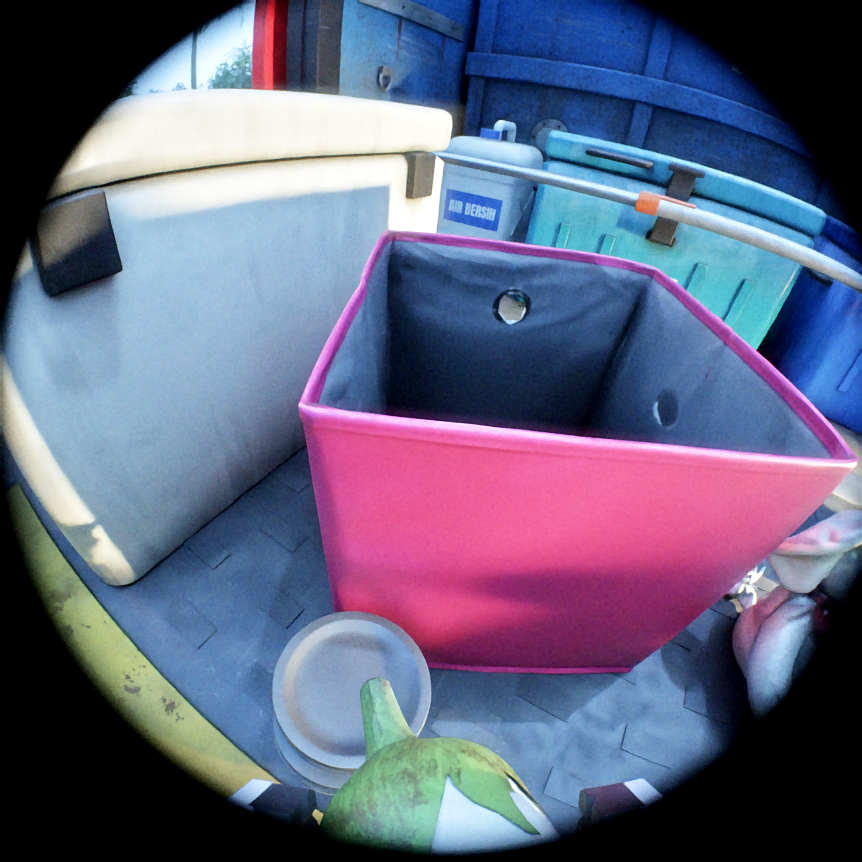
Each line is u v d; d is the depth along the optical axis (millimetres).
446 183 1078
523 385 465
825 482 169
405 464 161
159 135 217
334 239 406
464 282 389
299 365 437
